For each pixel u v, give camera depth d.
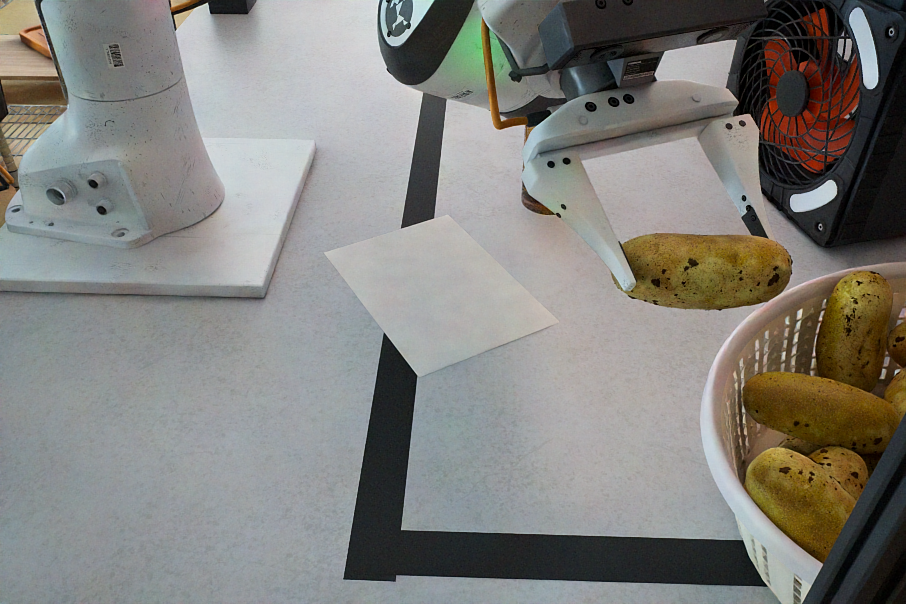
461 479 0.581
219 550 0.534
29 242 0.790
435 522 0.552
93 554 0.531
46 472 0.585
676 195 0.898
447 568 0.523
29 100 2.981
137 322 0.720
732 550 0.535
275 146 0.951
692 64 1.198
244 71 1.170
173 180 0.788
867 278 0.560
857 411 0.501
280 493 0.571
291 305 0.740
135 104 0.732
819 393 0.512
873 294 0.556
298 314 0.729
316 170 0.940
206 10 1.380
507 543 0.538
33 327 0.714
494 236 0.831
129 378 0.663
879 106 0.705
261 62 1.198
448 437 0.613
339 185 0.912
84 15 0.678
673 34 0.412
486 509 0.560
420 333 0.708
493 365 0.677
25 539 0.540
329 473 0.585
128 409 0.635
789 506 0.442
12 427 0.619
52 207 0.802
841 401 0.505
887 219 0.793
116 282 0.741
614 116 0.449
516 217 0.860
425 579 0.517
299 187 0.886
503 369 0.673
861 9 0.703
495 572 0.521
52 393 0.649
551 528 0.548
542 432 0.617
